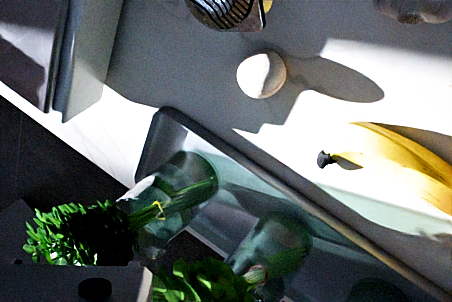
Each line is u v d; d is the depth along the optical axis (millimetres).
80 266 115
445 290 647
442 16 462
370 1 533
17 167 2721
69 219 640
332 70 588
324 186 665
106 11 645
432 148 572
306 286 756
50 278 109
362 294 712
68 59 649
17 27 643
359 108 593
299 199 675
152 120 728
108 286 103
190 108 713
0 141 2689
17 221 2740
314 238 708
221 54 650
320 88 605
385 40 544
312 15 570
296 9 576
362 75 573
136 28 695
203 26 644
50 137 2468
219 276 580
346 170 639
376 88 572
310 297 761
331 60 583
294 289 765
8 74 694
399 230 641
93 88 727
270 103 648
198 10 599
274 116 654
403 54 541
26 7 620
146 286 109
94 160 863
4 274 110
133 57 721
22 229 2738
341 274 714
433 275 646
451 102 539
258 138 681
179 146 751
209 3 599
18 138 2599
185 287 554
